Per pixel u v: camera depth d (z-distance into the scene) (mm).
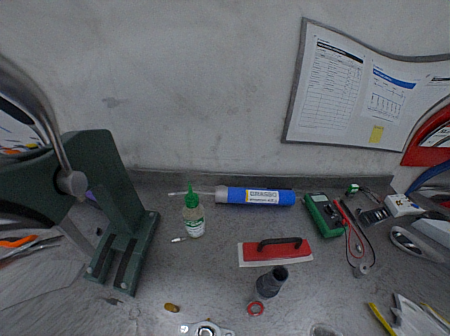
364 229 391
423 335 185
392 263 264
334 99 402
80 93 384
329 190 570
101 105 417
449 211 530
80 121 440
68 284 203
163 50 347
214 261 331
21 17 270
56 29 274
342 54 329
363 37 292
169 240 369
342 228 368
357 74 354
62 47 293
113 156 272
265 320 209
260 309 227
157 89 403
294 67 372
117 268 274
